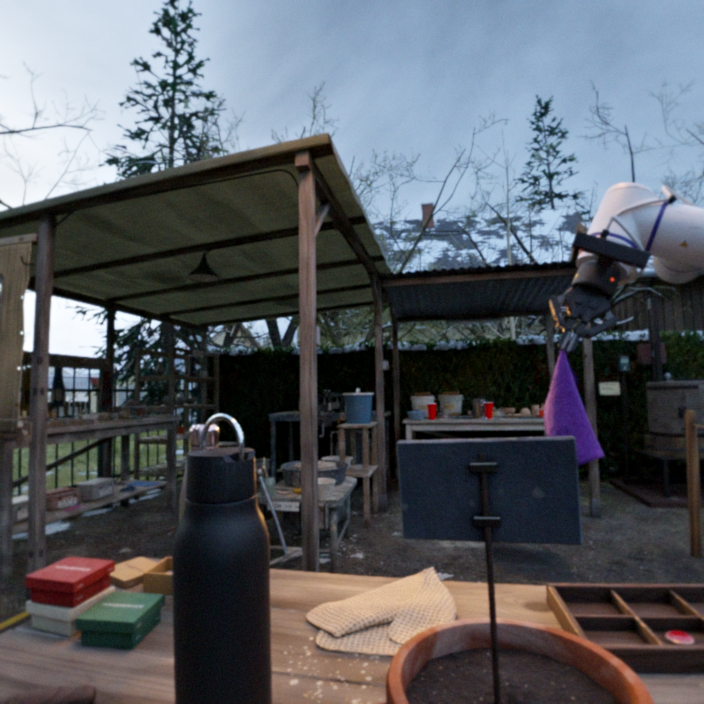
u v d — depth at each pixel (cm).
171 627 55.8
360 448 398.5
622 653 44.1
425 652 30.0
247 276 393.6
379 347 401.2
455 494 26.7
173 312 505.7
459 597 63.4
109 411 413.0
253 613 30.6
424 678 28.3
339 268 396.5
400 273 396.0
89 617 51.2
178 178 216.0
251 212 264.0
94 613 52.2
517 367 544.0
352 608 58.1
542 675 28.3
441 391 541.3
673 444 392.6
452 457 26.9
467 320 516.9
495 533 26.0
